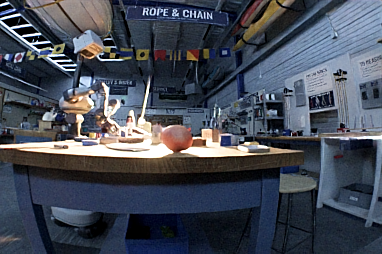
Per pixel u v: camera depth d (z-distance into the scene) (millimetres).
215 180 435
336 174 1642
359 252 668
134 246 707
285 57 3706
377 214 963
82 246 924
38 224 345
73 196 377
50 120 2277
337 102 2195
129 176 407
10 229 836
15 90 3627
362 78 1797
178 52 5793
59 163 344
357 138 1335
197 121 9846
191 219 1222
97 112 1005
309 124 2759
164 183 416
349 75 1975
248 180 447
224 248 1044
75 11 2545
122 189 399
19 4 4969
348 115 1891
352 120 1942
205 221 1509
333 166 1647
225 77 7719
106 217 1468
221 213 1686
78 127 1300
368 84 1698
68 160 348
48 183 370
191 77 15599
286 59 3674
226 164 398
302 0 2869
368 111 1732
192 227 1093
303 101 2863
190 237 956
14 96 3565
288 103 3187
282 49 3797
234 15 6344
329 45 2490
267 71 4476
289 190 787
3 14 4901
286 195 2091
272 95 3496
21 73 5239
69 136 1243
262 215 434
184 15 2955
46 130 2016
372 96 1651
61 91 14300
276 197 446
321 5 2294
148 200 404
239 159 404
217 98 8830
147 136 1124
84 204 378
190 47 9937
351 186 1552
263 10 3196
